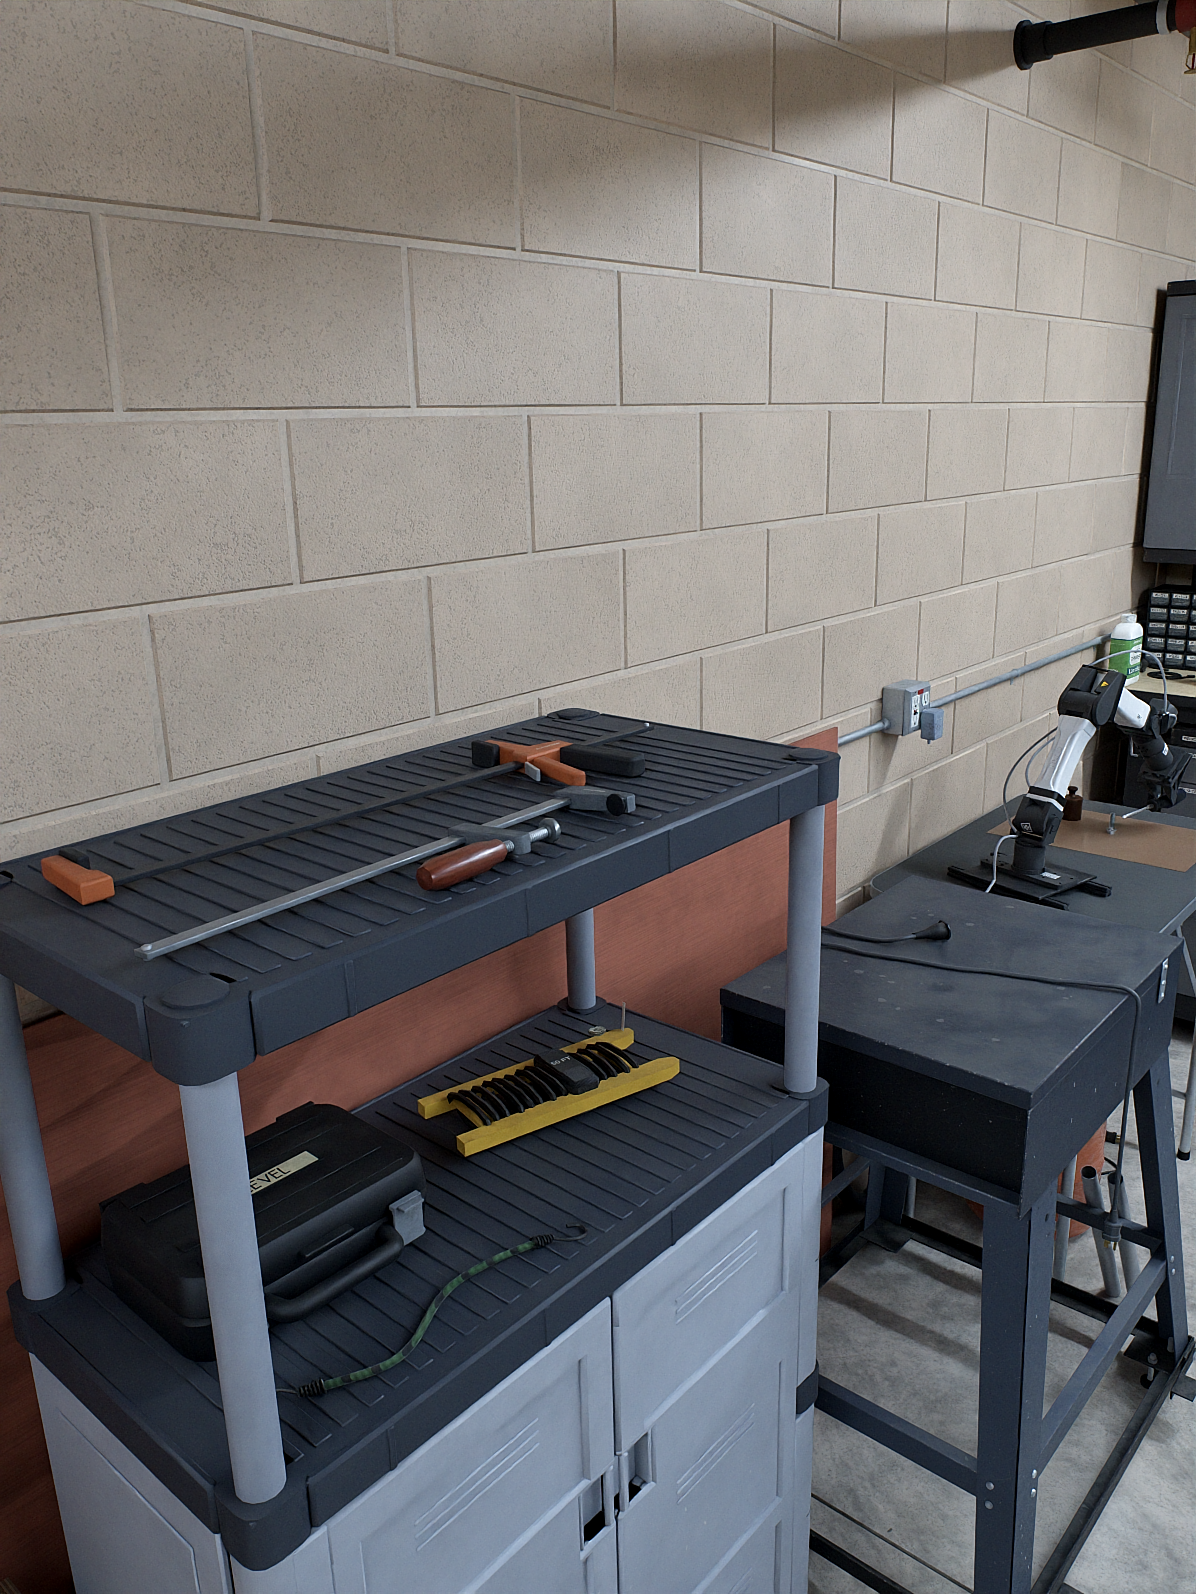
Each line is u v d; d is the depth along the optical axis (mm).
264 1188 1288
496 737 1650
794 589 2328
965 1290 2667
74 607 1289
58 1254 1279
